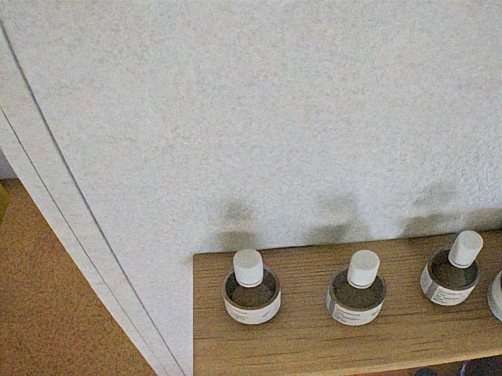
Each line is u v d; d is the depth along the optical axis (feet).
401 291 1.552
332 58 1.074
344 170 1.385
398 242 1.673
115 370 5.015
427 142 1.309
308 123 1.232
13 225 6.319
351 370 1.399
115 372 5.001
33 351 5.161
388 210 1.555
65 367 5.039
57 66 1.042
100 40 0.999
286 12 0.975
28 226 6.299
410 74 1.119
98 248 1.603
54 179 1.315
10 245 6.110
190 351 2.471
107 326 5.356
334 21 0.997
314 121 1.227
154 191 1.412
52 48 1.003
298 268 1.628
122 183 1.376
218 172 1.362
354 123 1.240
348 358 1.418
